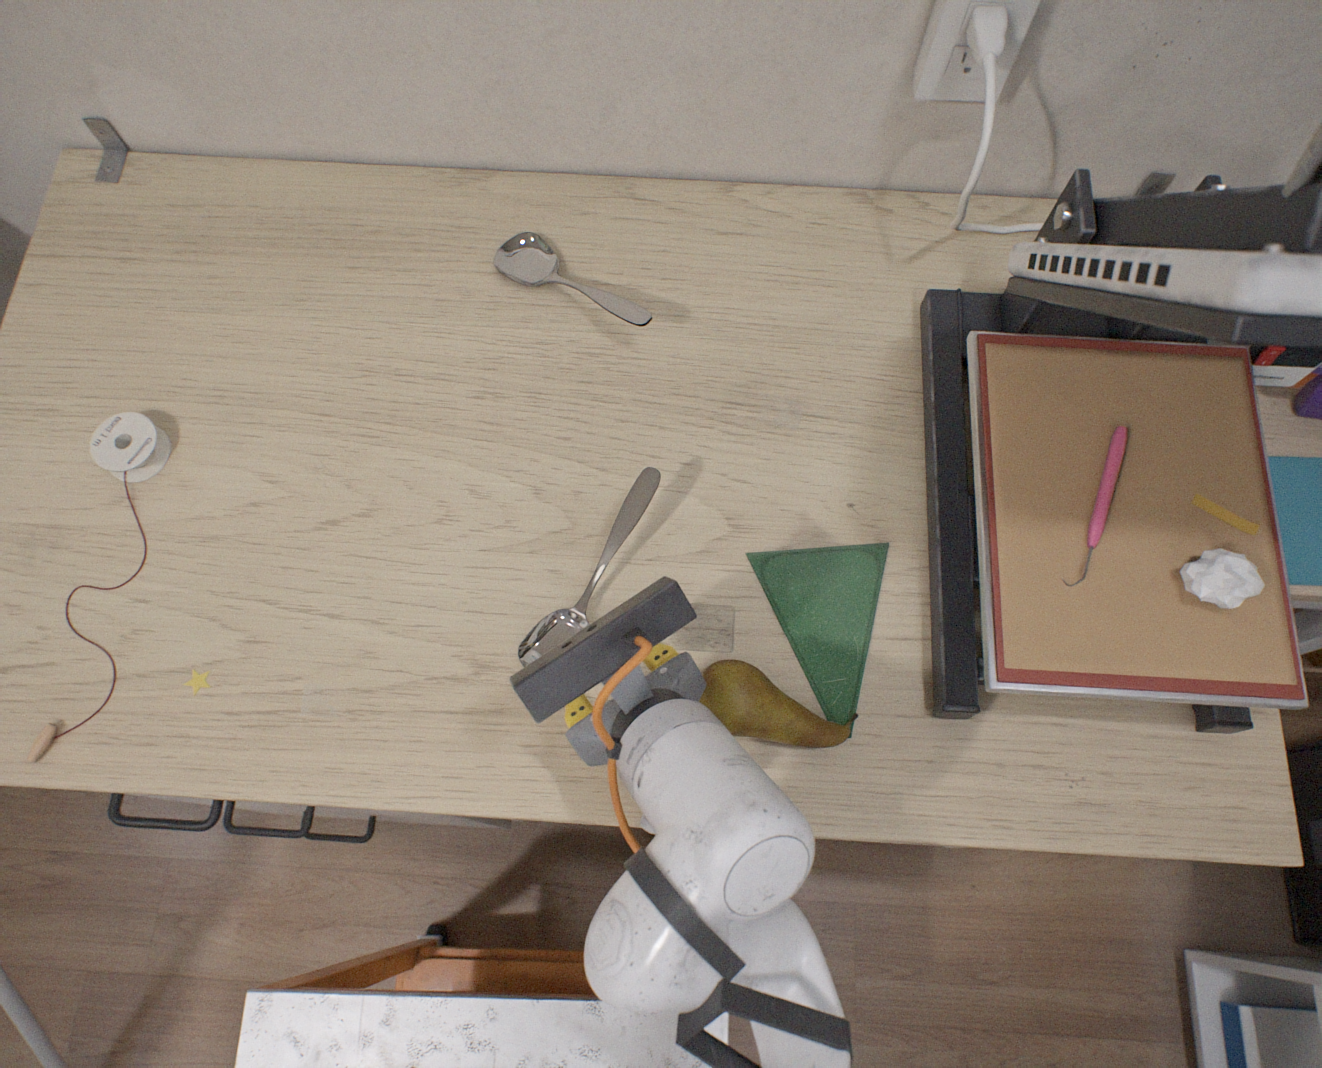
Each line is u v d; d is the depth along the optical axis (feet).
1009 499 2.203
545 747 2.405
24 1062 4.785
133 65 2.718
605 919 1.637
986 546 2.178
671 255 2.910
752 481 2.654
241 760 2.392
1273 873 5.101
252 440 2.695
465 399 2.740
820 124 2.769
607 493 2.641
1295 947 4.976
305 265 2.897
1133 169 2.863
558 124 2.833
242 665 2.475
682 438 2.699
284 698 2.446
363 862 5.114
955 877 5.093
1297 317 1.193
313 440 2.696
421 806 2.355
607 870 5.103
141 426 2.621
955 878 5.091
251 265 2.896
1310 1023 4.464
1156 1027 4.846
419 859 5.120
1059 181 2.930
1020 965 4.944
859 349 2.799
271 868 5.102
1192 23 2.376
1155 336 2.604
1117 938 4.989
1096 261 1.606
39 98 2.866
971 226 2.886
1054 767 2.389
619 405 2.734
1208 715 2.338
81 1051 4.802
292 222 2.951
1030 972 4.933
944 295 2.717
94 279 2.878
